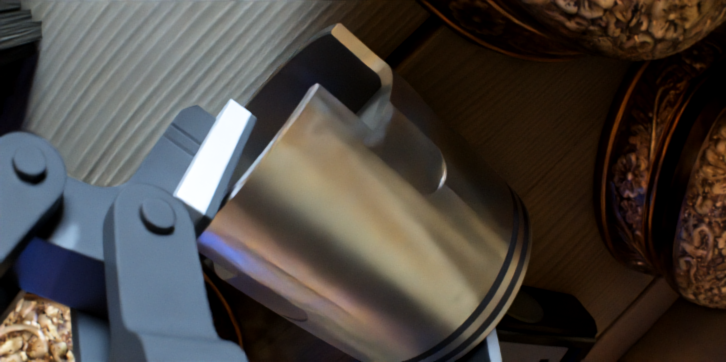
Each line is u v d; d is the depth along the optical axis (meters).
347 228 0.079
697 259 0.113
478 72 0.131
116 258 0.051
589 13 0.075
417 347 0.094
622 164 0.138
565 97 0.139
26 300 0.090
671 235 0.120
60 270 0.054
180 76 0.119
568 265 0.167
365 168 0.078
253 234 0.077
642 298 0.188
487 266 0.091
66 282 0.056
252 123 0.094
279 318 0.154
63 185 0.051
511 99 0.136
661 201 0.139
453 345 0.094
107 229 0.056
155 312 0.050
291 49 0.121
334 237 0.079
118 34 0.111
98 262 0.055
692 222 0.111
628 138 0.135
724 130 0.102
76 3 0.105
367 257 0.082
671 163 0.134
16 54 0.096
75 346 0.060
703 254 0.110
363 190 0.079
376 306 0.087
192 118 0.088
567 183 0.152
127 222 0.056
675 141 0.130
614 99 0.141
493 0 0.100
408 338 0.092
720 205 0.103
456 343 0.094
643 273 0.165
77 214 0.056
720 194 0.102
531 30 0.106
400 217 0.082
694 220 0.110
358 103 0.120
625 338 0.197
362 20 0.121
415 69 0.128
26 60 0.107
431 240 0.085
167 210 0.060
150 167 0.072
